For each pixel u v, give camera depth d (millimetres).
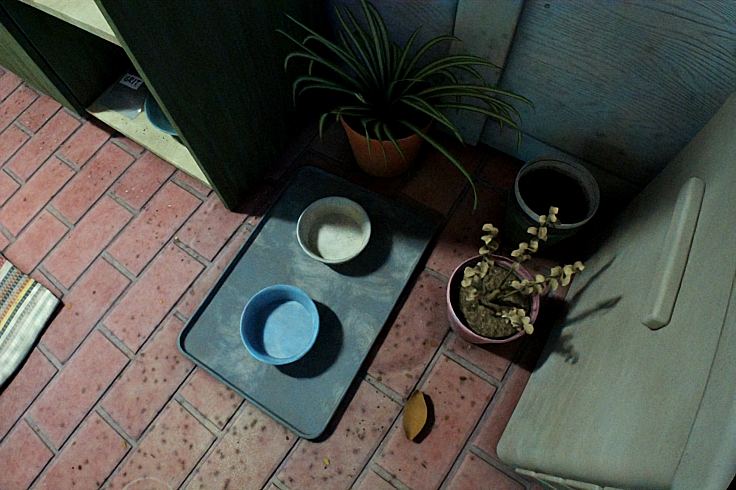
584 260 690
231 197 841
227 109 698
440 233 783
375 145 723
